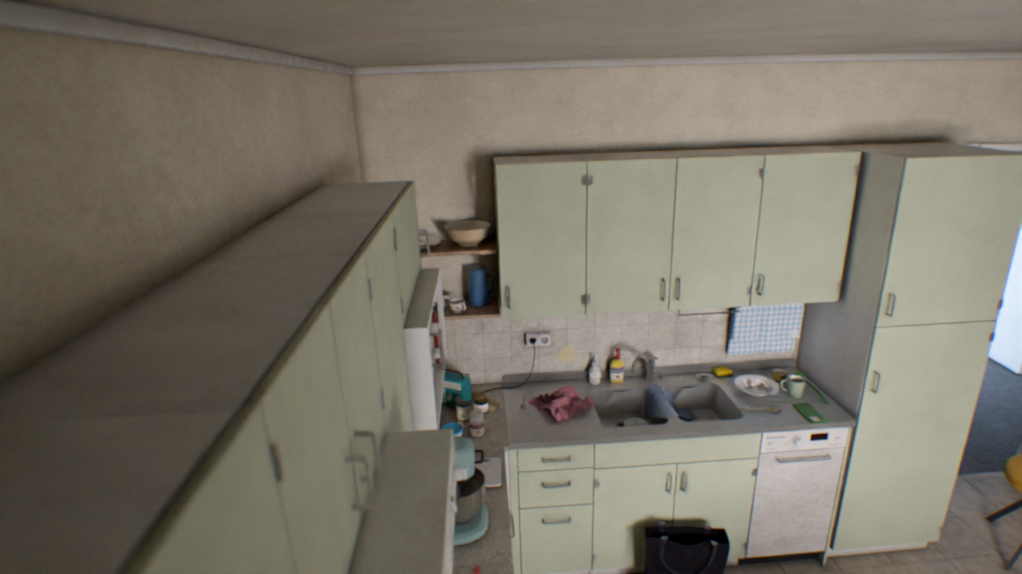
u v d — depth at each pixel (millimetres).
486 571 1918
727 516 2848
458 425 2678
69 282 776
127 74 929
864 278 2618
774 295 2759
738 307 2804
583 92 2714
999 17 1253
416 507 1056
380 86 2654
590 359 3162
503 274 2646
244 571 536
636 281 2695
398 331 1559
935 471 2838
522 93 2700
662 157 2547
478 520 2100
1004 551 3027
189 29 1056
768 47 2160
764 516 2862
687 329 3137
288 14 931
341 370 936
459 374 2957
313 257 1133
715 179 2560
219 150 1258
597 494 2757
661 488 2768
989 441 3967
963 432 2771
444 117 2715
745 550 2918
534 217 2569
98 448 521
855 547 2967
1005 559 2976
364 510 1052
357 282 1086
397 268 1599
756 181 2573
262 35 1210
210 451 523
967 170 2343
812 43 1994
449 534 1055
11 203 682
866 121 2833
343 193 1879
